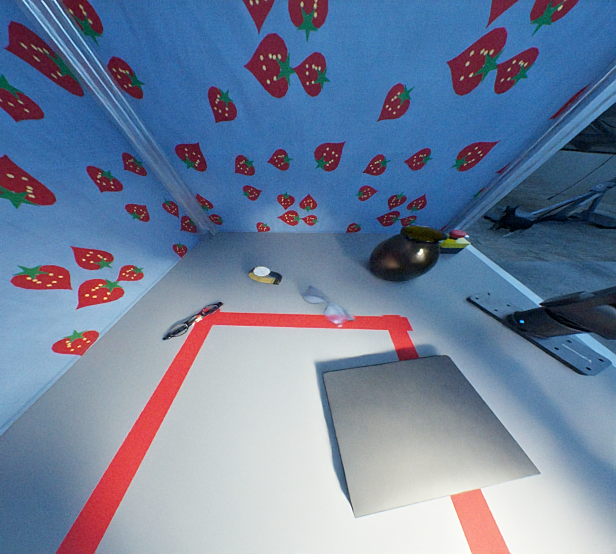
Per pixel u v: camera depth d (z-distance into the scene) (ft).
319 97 0.944
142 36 0.782
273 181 1.391
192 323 1.036
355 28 0.747
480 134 1.072
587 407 0.717
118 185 1.036
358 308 1.115
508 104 0.947
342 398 0.708
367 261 1.504
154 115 1.035
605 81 0.838
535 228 6.729
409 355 0.884
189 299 1.184
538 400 0.736
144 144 1.091
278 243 1.748
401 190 1.429
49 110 0.759
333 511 0.527
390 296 1.192
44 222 0.755
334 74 0.868
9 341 0.677
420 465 0.567
